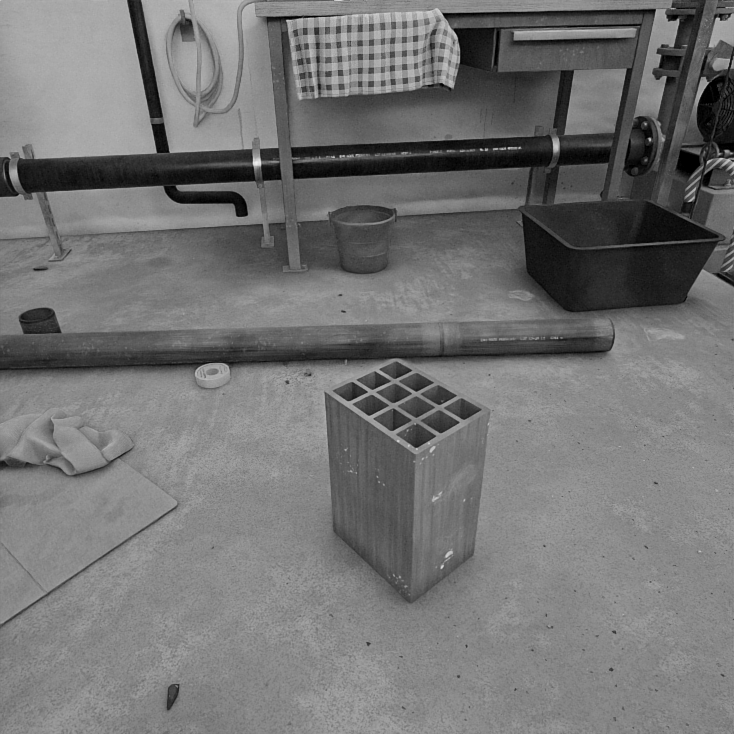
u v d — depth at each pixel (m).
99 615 0.891
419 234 2.409
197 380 1.440
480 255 2.188
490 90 2.417
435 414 0.824
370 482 0.861
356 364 1.520
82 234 2.484
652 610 0.882
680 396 1.369
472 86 2.399
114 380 1.472
